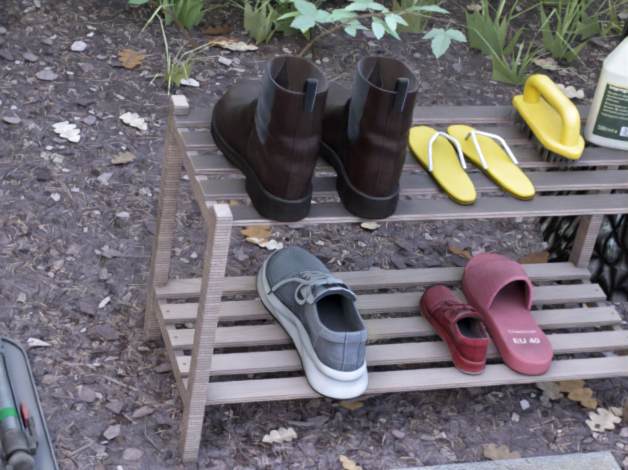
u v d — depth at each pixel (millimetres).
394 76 2016
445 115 2278
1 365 2214
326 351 2160
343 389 2170
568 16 3388
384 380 2232
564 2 3619
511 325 2342
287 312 2284
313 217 2005
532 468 2275
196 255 2593
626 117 2240
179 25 3163
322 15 3159
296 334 2262
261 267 2368
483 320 2292
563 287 2492
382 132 1950
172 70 2982
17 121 2851
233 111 2081
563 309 2442
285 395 2174
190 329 2261
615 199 2155
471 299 2403
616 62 2203
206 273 2008
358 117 1970
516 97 2280
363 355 2168
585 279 2538
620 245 2662
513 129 2274
